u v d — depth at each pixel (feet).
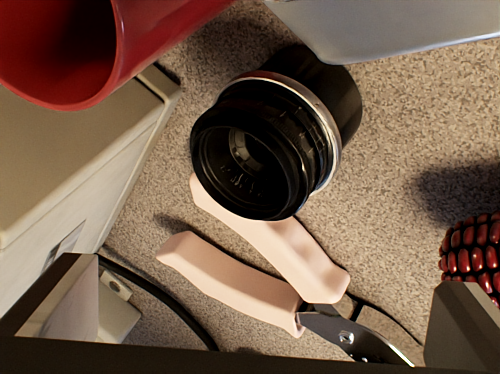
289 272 1.105
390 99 0.912
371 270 1.113
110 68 0.801
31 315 0.382
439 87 0.865
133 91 1.025
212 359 0.277
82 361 0.270
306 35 0.581
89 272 0.472
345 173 1.024
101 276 1.548
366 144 0.974
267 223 1.084
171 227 1.324
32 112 0.933
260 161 0.915
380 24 0.535
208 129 0.826
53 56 0.816
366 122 0.952
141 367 0.269
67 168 0.907
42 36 0.827
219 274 1.229
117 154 1.006
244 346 1.431
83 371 0.264
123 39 0.639
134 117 0.999
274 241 1.081
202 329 1.440
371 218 1.049
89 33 0.860
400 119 0.922
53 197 0.880
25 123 0.919
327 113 0.841
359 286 1.149
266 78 0.843
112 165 1.018
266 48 0.968
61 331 0.411
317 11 0.550
